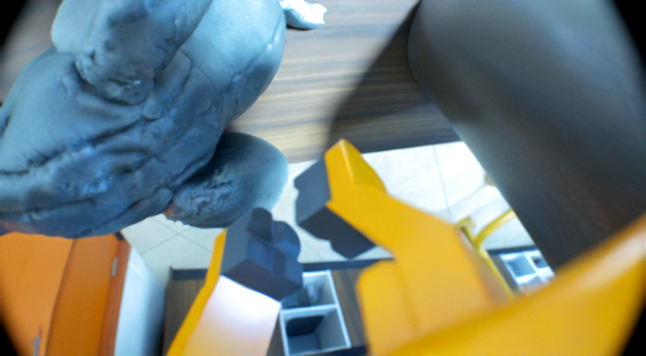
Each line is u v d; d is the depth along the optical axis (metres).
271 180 0.185
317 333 2.838
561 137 0.136
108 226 0.125
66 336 1.222
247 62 0.183
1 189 0.098
